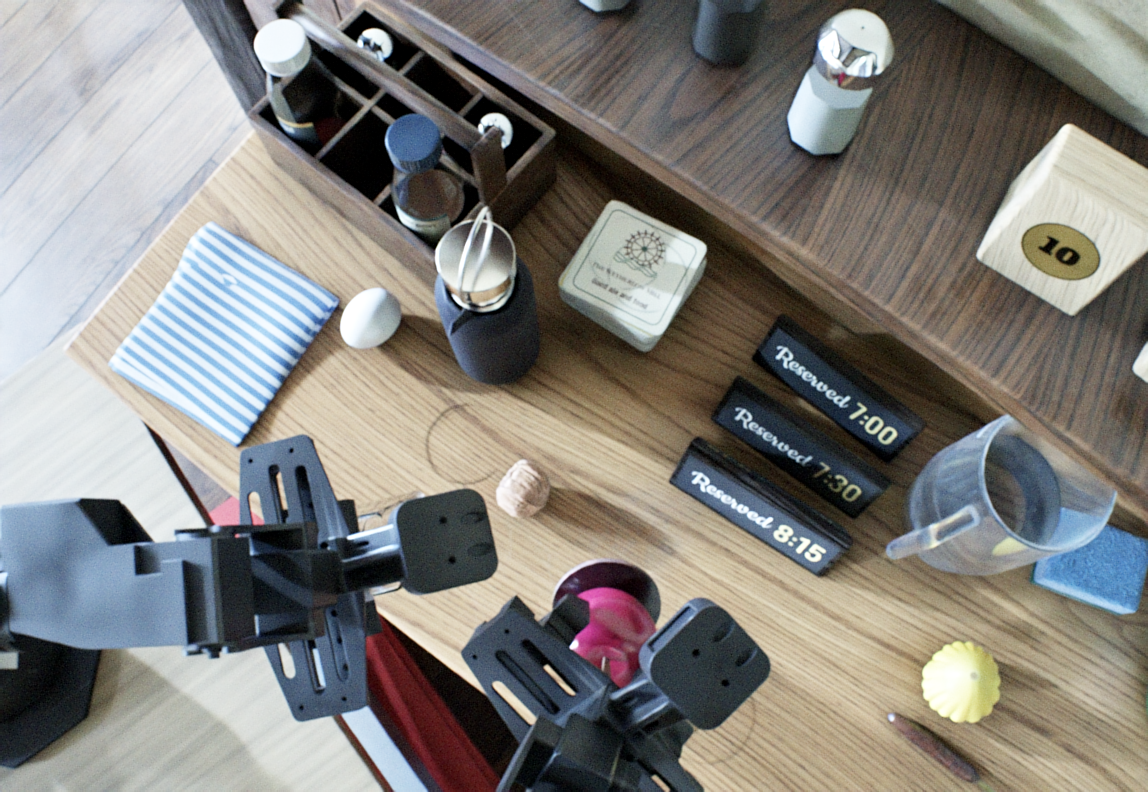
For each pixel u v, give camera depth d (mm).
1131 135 497
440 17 513
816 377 812
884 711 771
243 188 894
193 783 825
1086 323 468
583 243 837
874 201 484
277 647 510
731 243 864
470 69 897
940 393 843
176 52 1974
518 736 506
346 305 862
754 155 491
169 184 1890
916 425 776
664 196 870
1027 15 487
